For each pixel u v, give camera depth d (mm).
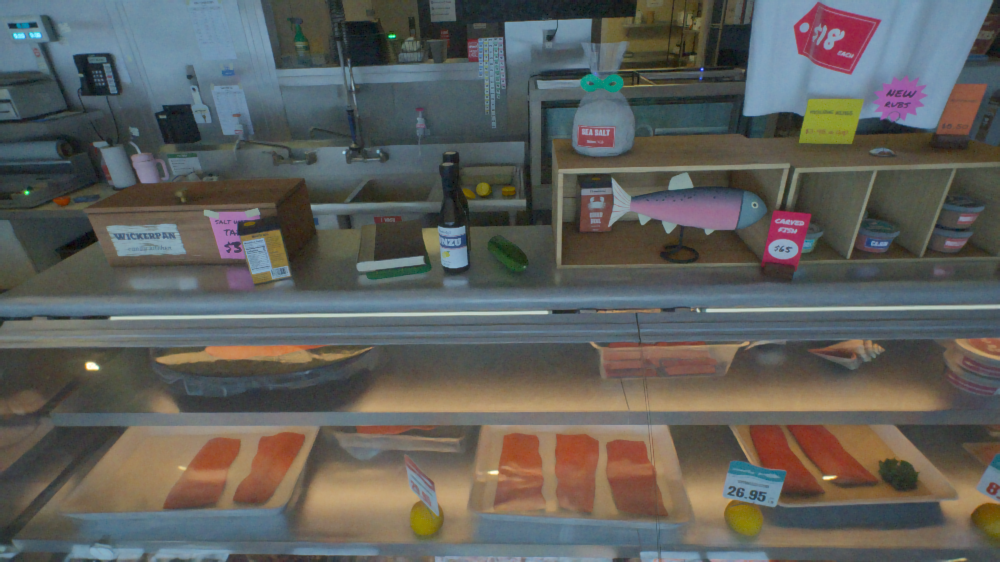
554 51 2841
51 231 3059
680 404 1038
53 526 1026
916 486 1028
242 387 1139
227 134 3128
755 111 1115
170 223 1066
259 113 3063
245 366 1107
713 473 1080
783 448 1113
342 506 1042
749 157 952
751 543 938
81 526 1024
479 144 3043
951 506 990
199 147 3130
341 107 3029
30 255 2930
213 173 3187
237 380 1066
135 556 1252
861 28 959
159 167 3243
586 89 968
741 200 947
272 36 2905
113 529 1015
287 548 983
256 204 1039
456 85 2948
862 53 972
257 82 2977
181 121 3009
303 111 3048
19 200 2767
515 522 995
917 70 942
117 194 1128
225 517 1029
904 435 1153
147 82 3001
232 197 1078
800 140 1027
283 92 3001
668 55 8864
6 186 2887
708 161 938
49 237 3046
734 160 938
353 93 2861
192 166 3170
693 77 2745
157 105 3062
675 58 8931
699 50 6297
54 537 1004
